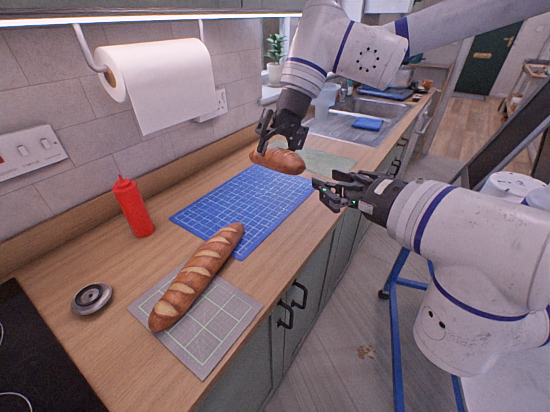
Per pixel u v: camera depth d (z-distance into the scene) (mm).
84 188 694
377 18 2015
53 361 443
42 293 563
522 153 3096
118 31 628
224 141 1063
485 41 4863
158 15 450
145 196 846
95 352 461
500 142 1920
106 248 672
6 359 445
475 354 294
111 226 743
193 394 408
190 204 820
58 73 563
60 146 599
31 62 521
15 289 564
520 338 288
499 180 749
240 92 1056
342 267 1413
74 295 527
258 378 778
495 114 4304
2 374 426
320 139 1236
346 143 1194
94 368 440
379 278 1660
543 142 1911
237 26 922
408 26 549
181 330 490
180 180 946
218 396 551
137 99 494
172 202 835
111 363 446
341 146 1167
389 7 1671
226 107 977
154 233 717
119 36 633
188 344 469
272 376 910
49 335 480
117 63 449
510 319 262
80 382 417
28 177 584
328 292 1273
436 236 284
